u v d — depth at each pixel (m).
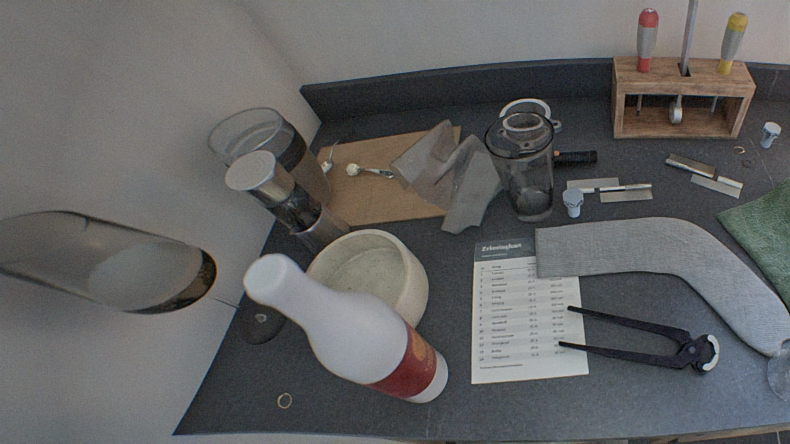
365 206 0.600
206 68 0.485
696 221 0.582
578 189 0.558
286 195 0.439
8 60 0.354
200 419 0.439
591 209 0.593
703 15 0.589
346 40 0.591
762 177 0.627
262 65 0.568
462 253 0.558
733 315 0.500
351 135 0.693
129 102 0.411
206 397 0.452
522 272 0.541
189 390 0.449
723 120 0.684
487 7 0.567
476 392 0.463
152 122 0.426
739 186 0.606
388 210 0.595
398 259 0.543
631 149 0.655
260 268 0.226
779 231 0.565
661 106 0.712
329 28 0.570
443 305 0.519
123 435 0.396
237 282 0.519
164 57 0.444
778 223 0.571
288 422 0.438
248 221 0.541
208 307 0.474
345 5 0.541
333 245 0.498
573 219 0.585
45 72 0.367
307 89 0.648
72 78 0.380
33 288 0.349
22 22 0.364
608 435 0.439
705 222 0.581
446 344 0.492
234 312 0.512
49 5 0.378
